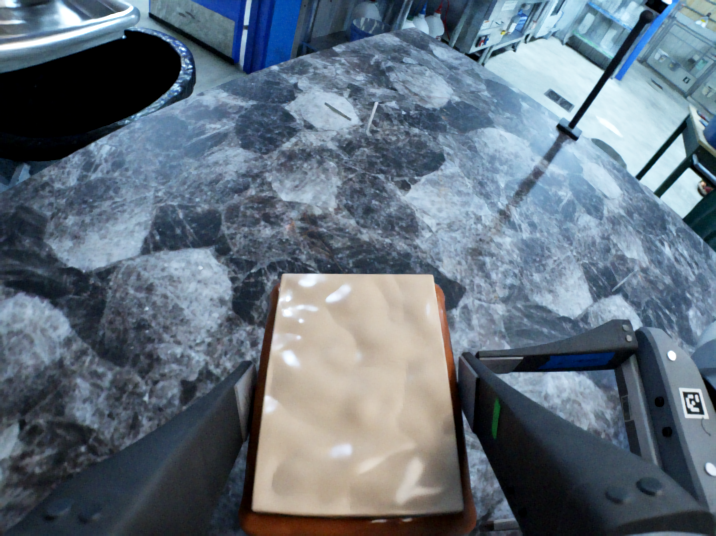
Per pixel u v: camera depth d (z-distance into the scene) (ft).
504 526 0.455
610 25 14.705
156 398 1.024
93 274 1.170
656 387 0.571
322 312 0.457
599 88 2.469
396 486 0.325
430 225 1.736
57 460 0.825
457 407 0.410
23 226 1.170
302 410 0.374
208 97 1.856
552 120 2.843
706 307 2.093
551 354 0.616
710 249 2.600
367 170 1.834
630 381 0.625
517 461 0.274
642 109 14.321
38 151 2.021
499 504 1.101
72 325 1.051
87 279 1.153
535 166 2.316
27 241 1.145
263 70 2.125
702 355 0.673
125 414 0.966
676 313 1.939
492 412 0.342
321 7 6.900
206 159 1.605
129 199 1.381
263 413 0.370
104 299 1.136
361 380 0.399
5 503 0.742
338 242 1.540
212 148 1.652
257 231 1.464
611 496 0.169
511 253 1.783
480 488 1.122
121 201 1.365
